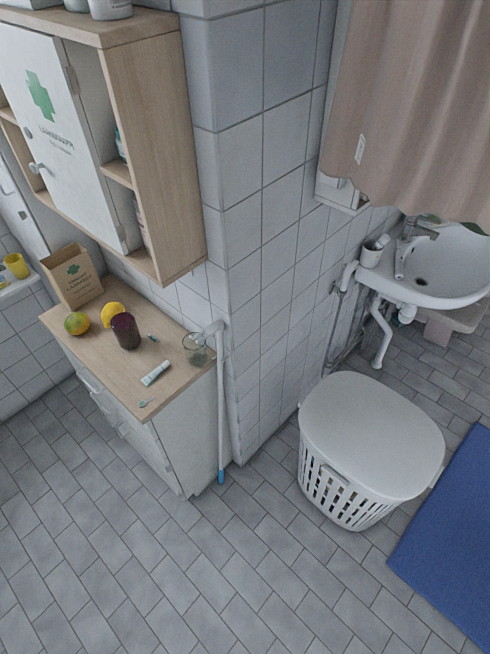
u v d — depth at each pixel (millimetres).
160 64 580
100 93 671
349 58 545
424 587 1477
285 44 665
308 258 1176
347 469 1202
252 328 1137
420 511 1656
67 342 1248
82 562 1575
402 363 2183
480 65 455
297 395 1886
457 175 542
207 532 1636
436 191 577
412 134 529
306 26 680
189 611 1458
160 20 547
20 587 1524
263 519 1663
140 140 620
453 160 539
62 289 1264
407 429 1278
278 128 764
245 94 656
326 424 1298
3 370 1849
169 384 1131
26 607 1480
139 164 641
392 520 1647
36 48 627
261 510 1688
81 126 676
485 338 2285
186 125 670
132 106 581
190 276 1029
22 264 1472
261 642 1392
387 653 1363
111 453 1879
